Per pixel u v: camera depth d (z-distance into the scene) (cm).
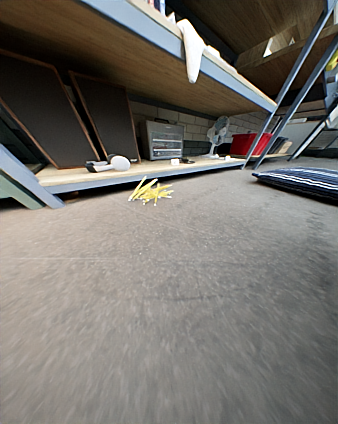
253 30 62.8
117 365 11.4
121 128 49.1
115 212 36.8
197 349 12.4
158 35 26.7
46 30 27.9
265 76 90.0
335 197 44.2
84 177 37.2
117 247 24.3
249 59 79.8
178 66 39.4
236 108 80.5
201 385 10.5
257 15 55.7
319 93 99.8
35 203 36.1
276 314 15.1
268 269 20.7
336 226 32.8
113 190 54.2
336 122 264.2
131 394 10.1
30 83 30.9
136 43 30.8
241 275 19.6
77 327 13.6
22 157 55.4
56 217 33.6
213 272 20.0
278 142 136.6
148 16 24.3
